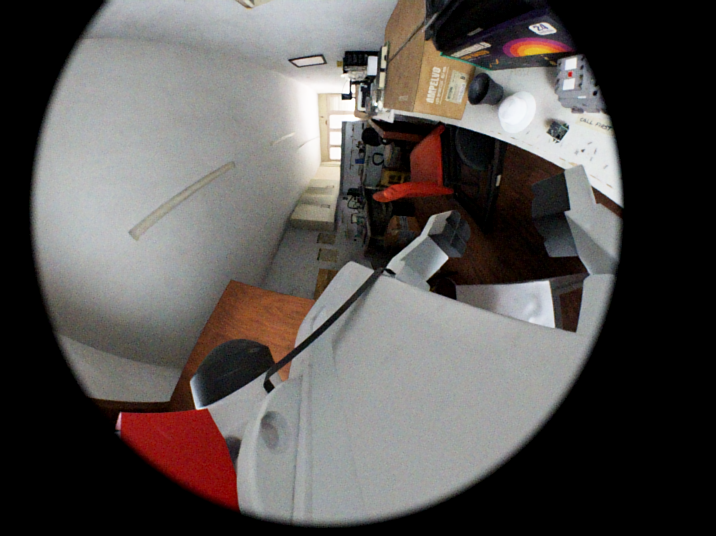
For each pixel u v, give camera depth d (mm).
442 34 202
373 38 1014
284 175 2994
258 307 775
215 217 1338
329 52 1405
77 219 270
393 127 1707
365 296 57
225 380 82
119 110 406
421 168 1170
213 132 1182
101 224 398
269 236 2541
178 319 860
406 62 445
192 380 78
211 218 1286
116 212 485
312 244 3013
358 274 80
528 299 201
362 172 3733
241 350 112
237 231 1695
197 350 542
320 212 3342
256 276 2150
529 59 112
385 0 504
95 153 333
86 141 274
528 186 497
